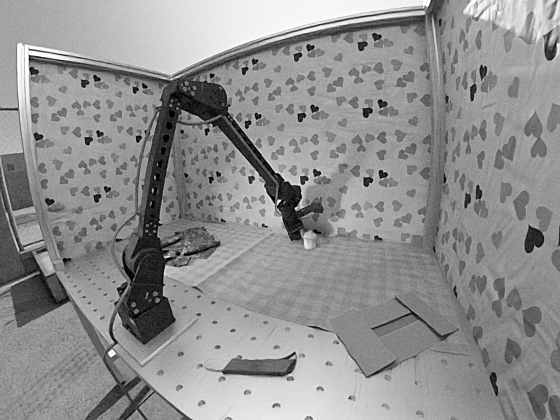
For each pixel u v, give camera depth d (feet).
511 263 0.741
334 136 2.573
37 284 5.303
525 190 0.676
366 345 1.068
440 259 1.863
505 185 0.844
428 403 0.673
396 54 1.954
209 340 1.232
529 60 0.544
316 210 2.619
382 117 2.241
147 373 0.942
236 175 3.426
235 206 3.591
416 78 1.933
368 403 0.752
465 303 1.161
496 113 0.885
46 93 1.821
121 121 2.860
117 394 2.490
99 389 2.499
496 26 0.706
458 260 1.416
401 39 1.872
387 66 2.044
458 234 1.480
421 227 2.314
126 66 2.640
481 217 1.109
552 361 0.376
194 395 0.845
